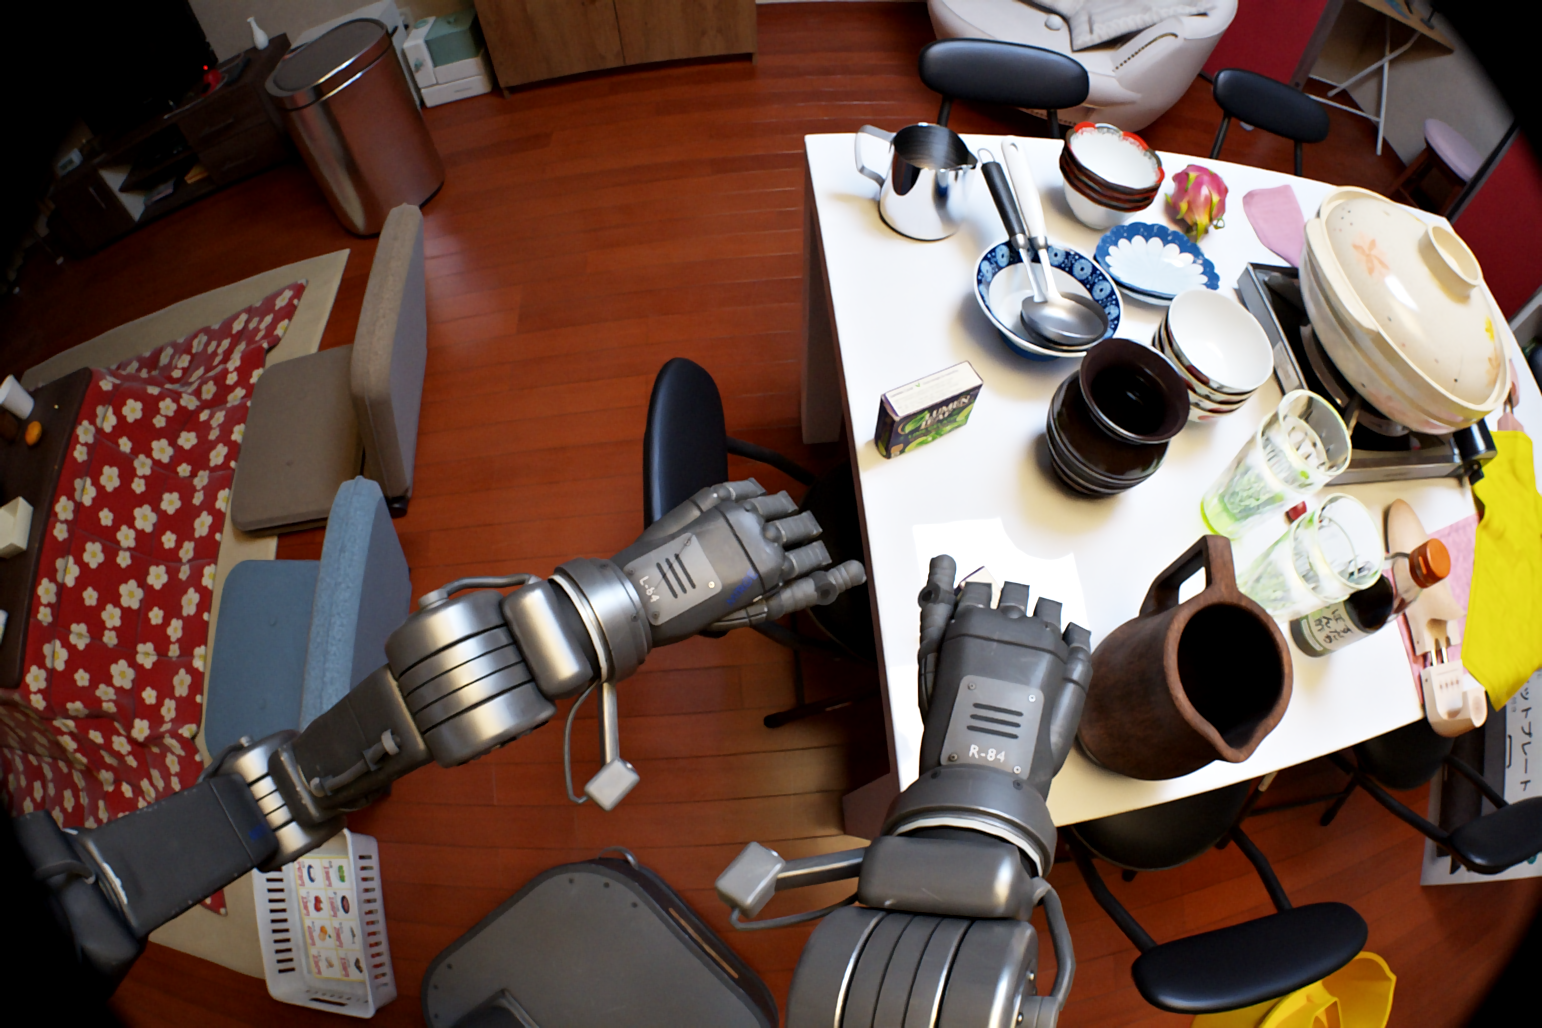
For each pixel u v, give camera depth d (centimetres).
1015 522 63.9
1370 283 51.9
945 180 67.8
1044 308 66.7
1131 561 62.5
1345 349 56.7
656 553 37.0
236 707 114.2
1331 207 59.6
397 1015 102.6
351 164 145.0
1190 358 57.6
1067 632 32.3
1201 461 66.4
